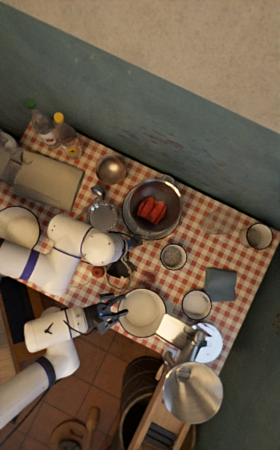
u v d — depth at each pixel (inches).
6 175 40.60
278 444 34.99
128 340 68.87
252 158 27.54
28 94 39.53
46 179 39.80
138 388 52.28
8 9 23.55
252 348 49.23
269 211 38.27
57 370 28.88
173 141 32.10
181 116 26.46
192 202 40.48
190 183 42.58
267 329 47.78
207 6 15.16
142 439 46.09
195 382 30.25
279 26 14.37
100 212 40.16
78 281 39.57
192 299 39.21
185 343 34.18
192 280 39.61
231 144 26.95
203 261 39.82
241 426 42.67
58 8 20.66
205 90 21.51
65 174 38.94
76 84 30.23
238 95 20.36
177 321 35.07
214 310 39.29
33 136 41.19
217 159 31.18
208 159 32.21
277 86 17.97
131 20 18.51
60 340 26.89
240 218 40.31
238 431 42.77
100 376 68.19
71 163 40.89
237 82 19.24
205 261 39.82
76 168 39.72
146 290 37.12
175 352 38.53
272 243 40.04
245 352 50.62
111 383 68.07
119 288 39.17
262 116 21.25
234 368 51.50
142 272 39.68
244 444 40.36
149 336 36.18
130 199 35.60
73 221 26.24
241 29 15.49
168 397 27.94
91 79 27.82
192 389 29.97
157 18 17.40
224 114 23.16
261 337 48.29
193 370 30.46
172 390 29.15
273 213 38.27
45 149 41.05
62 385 68.01
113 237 24.25
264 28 14.83
